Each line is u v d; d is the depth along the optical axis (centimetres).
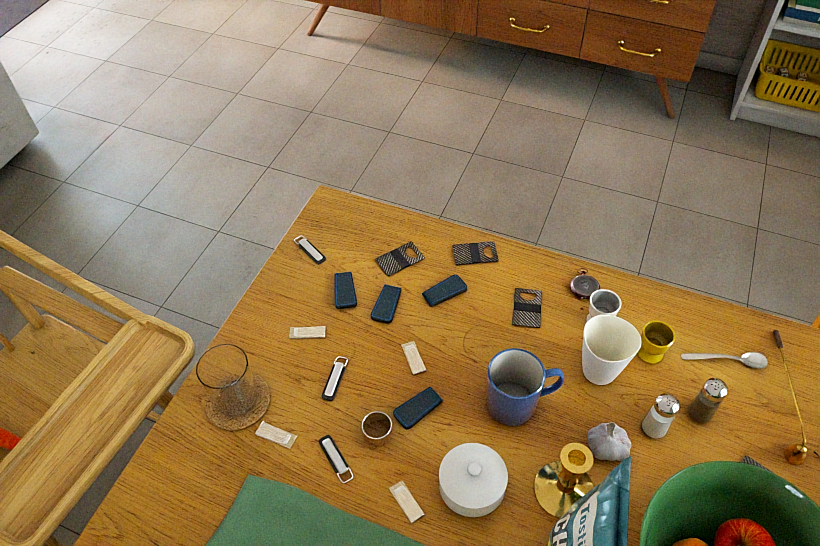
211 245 226.2
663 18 227.8
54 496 98.5
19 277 125.6
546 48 253.5
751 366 107.9
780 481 86.5
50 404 128.4
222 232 229.6
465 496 90.3
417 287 119.7
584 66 281.7
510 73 279.7
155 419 165.2
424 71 281.6
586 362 103.1
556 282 119.7
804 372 107.7
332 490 97.8
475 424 103.6
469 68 282.3
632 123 259.2
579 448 89.3
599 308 113.2
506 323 114.7
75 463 101.6
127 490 98.3
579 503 79.3
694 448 100.4
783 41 255.3
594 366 101.4
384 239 126.7
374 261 123.5
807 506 85.0
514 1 244.4
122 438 103.3
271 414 105.4
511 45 291.7
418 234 127.2
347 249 125.4
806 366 108.3
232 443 102.6
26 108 248.6
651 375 108.1
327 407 105.9
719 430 102.0
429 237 126.7
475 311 116.4
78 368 133.2
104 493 175.0
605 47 243.9
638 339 101.1
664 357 110.0
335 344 112.9
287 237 127.5
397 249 124.6
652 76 276.8
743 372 108.0
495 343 112.4
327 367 110.3
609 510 70.9
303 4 315.4
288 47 294.4
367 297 118.6
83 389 109.3
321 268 122.8
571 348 111.5
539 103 267.5
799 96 248.2
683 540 87.9
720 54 273.6
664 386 106.8
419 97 271.3
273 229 229.9
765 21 238.4
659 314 115.1
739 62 271.8
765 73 243.2
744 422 102.7
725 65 275.1
